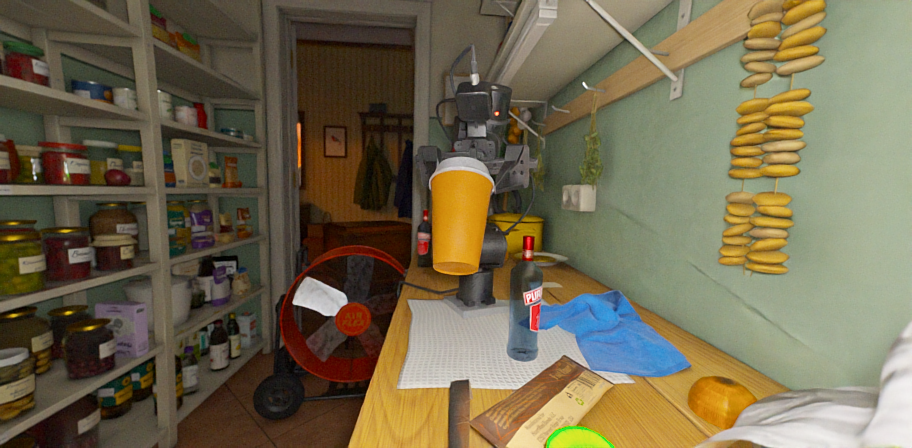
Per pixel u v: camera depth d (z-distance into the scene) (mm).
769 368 418
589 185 875
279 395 1553
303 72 4175
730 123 477
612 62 800
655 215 632
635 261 693
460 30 2105
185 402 1526
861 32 342
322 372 1704
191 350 1572
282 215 2148
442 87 2135
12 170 951
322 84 4204
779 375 407
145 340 1253
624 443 294
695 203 536
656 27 643
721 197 488
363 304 1766
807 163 381
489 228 585
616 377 396
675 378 401
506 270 929
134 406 1502
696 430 314
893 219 314
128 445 1287
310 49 4152
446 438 293
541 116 1340
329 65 4186
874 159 328
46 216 1244
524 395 309
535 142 1416
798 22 350
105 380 1118
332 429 1513
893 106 317
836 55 360
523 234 1154
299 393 1564
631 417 328
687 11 558
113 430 1363
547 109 1268
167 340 1347
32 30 1200
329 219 4385
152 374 1571
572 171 1025
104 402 1409
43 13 1092
